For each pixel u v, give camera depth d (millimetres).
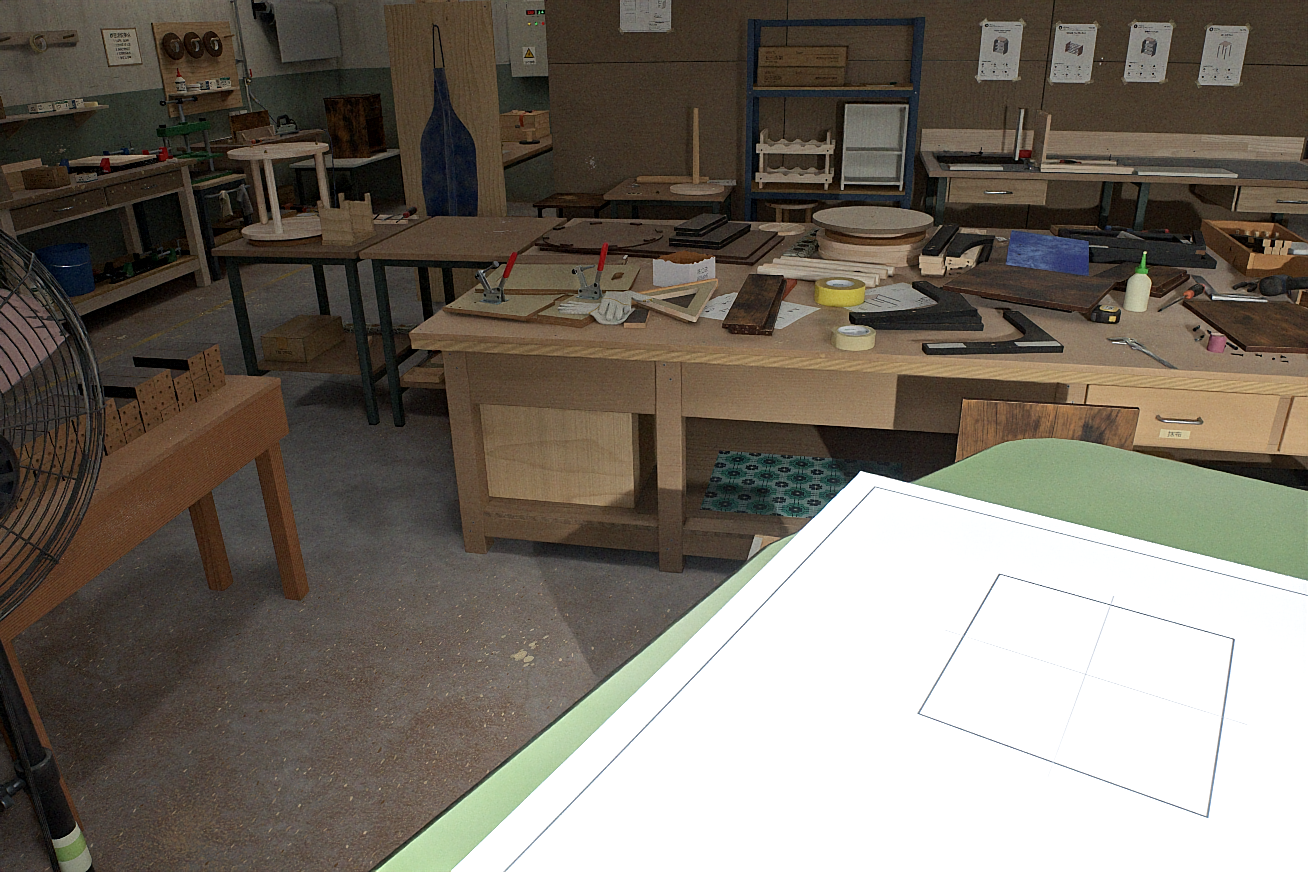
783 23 5045
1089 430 1876
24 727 1158
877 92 4774
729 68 5211
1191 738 164
